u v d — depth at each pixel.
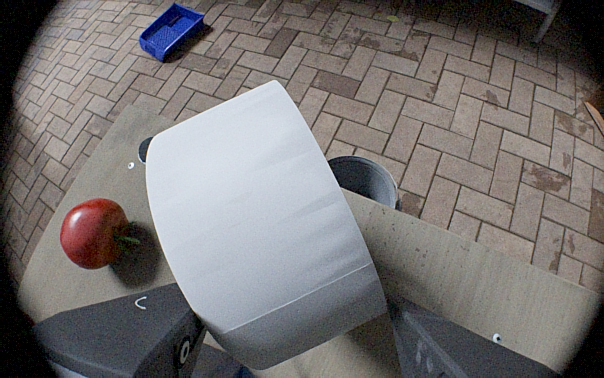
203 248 0.068
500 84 1.183
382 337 0.181
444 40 1.310
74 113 1.441
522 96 1.150
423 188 1.053
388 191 0.850
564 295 0.173
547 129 1.080
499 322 0.174
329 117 1.218
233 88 1.342
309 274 0.071
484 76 1.209
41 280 0.223
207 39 1.505
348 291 0.075
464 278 0.187
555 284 0.177
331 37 1.394
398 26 1.374
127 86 1.451
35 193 1.277
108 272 0.219
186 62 1.455
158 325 0.056
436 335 0.071
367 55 1.321
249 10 1.553
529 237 0.939
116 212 0.201
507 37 1.281
